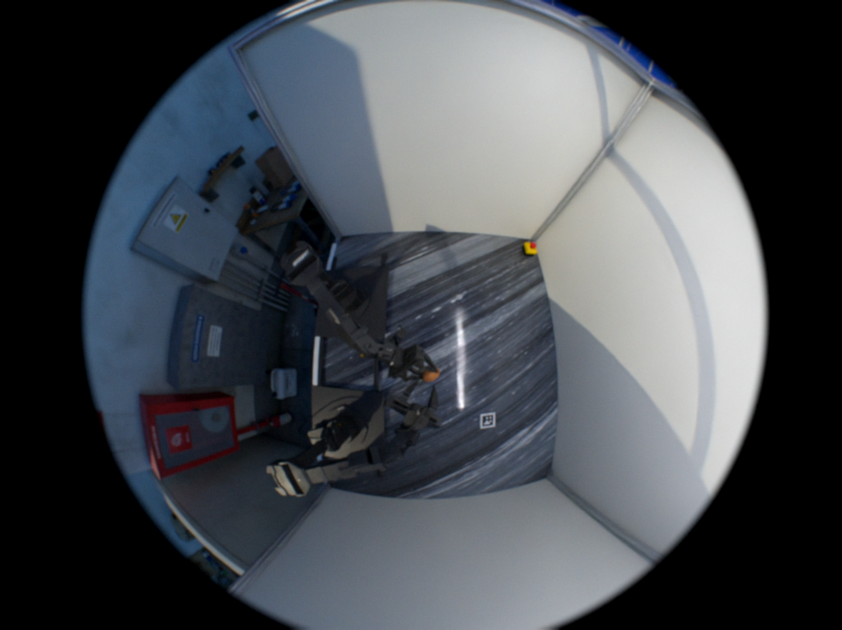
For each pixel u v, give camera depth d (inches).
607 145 10.10
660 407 7.80
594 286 20.79
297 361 59.84
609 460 12.28
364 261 35.46
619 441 12.03
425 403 28.52
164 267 13.46
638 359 12.48
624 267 14.69
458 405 28.41
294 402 55.46
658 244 8.88
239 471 23.23
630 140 6.70
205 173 16.99
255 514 12.97
